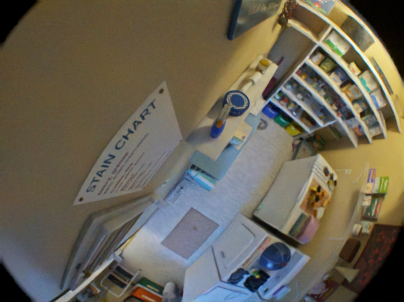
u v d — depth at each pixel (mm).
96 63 88
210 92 473
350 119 929
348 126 995
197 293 949
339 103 995
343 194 953
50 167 101
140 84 166
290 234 1025
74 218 189
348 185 931
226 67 415
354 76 500
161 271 1723
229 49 315
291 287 678
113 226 306
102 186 239
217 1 118
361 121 726
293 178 1504
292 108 1630
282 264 759
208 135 655
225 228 1877
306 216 987
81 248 235
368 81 377
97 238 266
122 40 90
